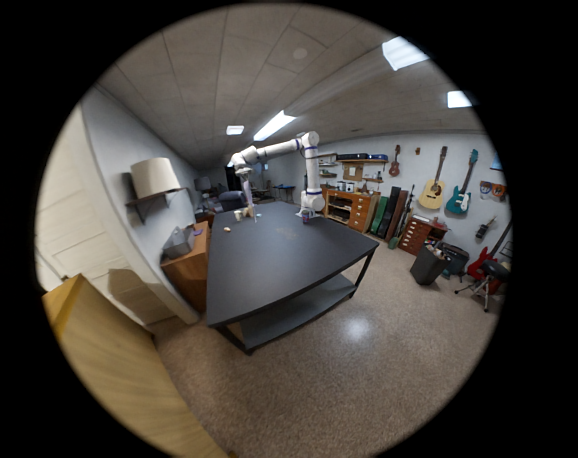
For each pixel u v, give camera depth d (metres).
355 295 1.228
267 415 0.455
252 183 7.251
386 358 0.621
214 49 0.305
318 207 1.161
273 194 6.882
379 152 1.816
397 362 0.564
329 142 2.718
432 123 0.751
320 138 2.447
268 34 0.262
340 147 2.538
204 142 1.885
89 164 0.282
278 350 0.864
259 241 1.020
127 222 0.533
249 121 1.411
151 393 0.321
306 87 0.736
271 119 1.423
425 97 0.449
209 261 0.831
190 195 2.723
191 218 2.343
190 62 0.342
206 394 0.548
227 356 0.823
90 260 0.526
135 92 0.368
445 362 0.384
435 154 1.012
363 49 0.279
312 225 1.205
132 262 0.597
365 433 0.267
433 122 0.724
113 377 0.219
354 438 0.262
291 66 0.499
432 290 0.966
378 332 0.822
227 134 1.769
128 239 0.542
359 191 2.521
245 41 0.292
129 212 0.575
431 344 0.548
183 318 0.990
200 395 0.535
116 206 0.451
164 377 0.521
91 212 0.453
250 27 0.217
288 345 0.894
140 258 0.620
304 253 0.820
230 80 0.586
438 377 0.336
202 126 1.258
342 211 3.019
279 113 1.255
